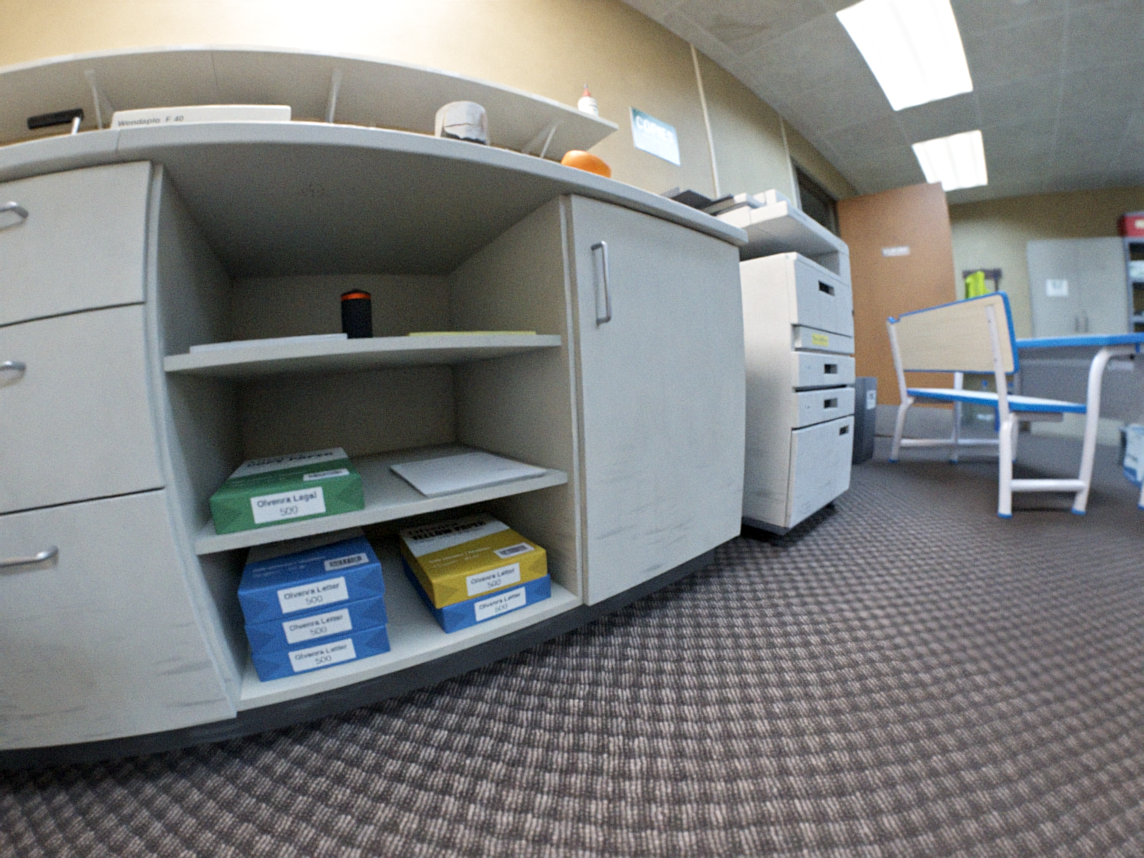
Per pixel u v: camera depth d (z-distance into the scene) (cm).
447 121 51.0
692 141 165.2
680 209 73.0
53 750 31.5
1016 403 94.6
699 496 88.5
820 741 44.6
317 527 51.8
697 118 166.4
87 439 32.0
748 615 80.7
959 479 147.9
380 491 66.4
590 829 38.5
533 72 118.4
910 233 224.2
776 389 105.5
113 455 34.0
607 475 72.8
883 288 253.9
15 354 25.6
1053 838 14.8
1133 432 91.4
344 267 92.0
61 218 26.3
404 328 108.6
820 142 239.3
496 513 103.1
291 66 64.4
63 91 39.9
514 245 78.3
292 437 96.3
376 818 39.7
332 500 53.6
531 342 66.2
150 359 36.7
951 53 107.3
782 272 97.2
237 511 46.8
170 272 40.6
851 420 129.1
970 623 57.3
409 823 39.4
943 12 85.3
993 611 57.7
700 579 99.8
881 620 68.0
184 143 31.3
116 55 40.0
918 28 102.2
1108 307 148.5
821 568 95.1
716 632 76.7
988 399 111.2
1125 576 44.9
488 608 68.6
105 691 33.1
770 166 206.4
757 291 105.2
